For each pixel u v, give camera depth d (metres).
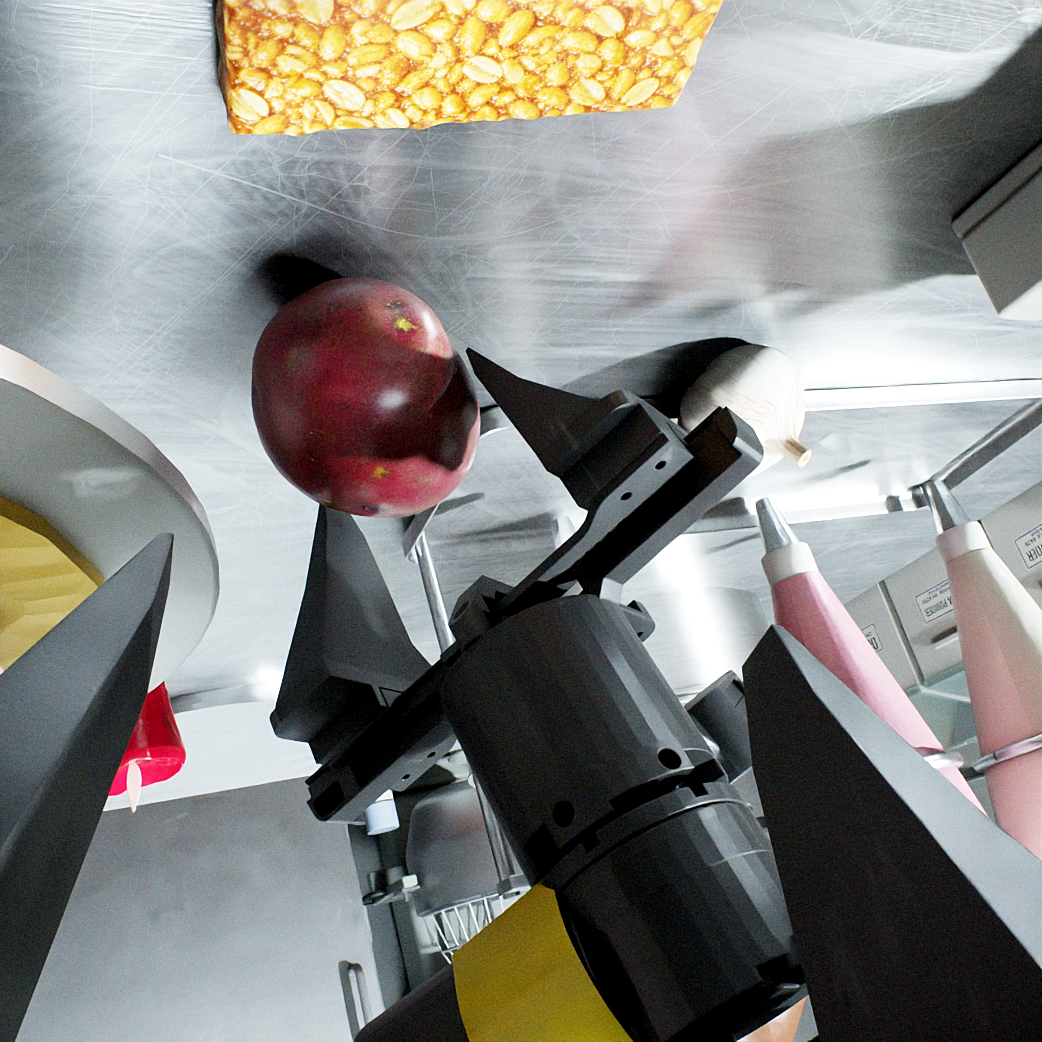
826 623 0.518
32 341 0.342
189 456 0.430
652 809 0.256
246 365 0.384
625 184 0.347
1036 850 0.517
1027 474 0.731
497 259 0.365
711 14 0.272
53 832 0.103
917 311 0.477
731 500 0.621
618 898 0.248
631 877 0.248
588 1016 0.239
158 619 0.133
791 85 0.324
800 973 0.262
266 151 0.295
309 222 0.325
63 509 0.203
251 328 0.365
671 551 0.687
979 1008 0.109
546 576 0.301
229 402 0.403
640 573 0.711
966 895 0.112
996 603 0.564
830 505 0.665
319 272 0.348
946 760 0.478
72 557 0.216
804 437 0.567
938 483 0.605
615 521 0.296
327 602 0.337
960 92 0.347
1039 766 0.522
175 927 1.919
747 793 3.229
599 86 0.284
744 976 0.232
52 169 0.281
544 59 0.270
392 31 0.251
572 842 0.261
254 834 2.037
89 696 0.105
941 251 0.435
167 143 0.284
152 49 0.256
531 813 0.268
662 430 0.282
